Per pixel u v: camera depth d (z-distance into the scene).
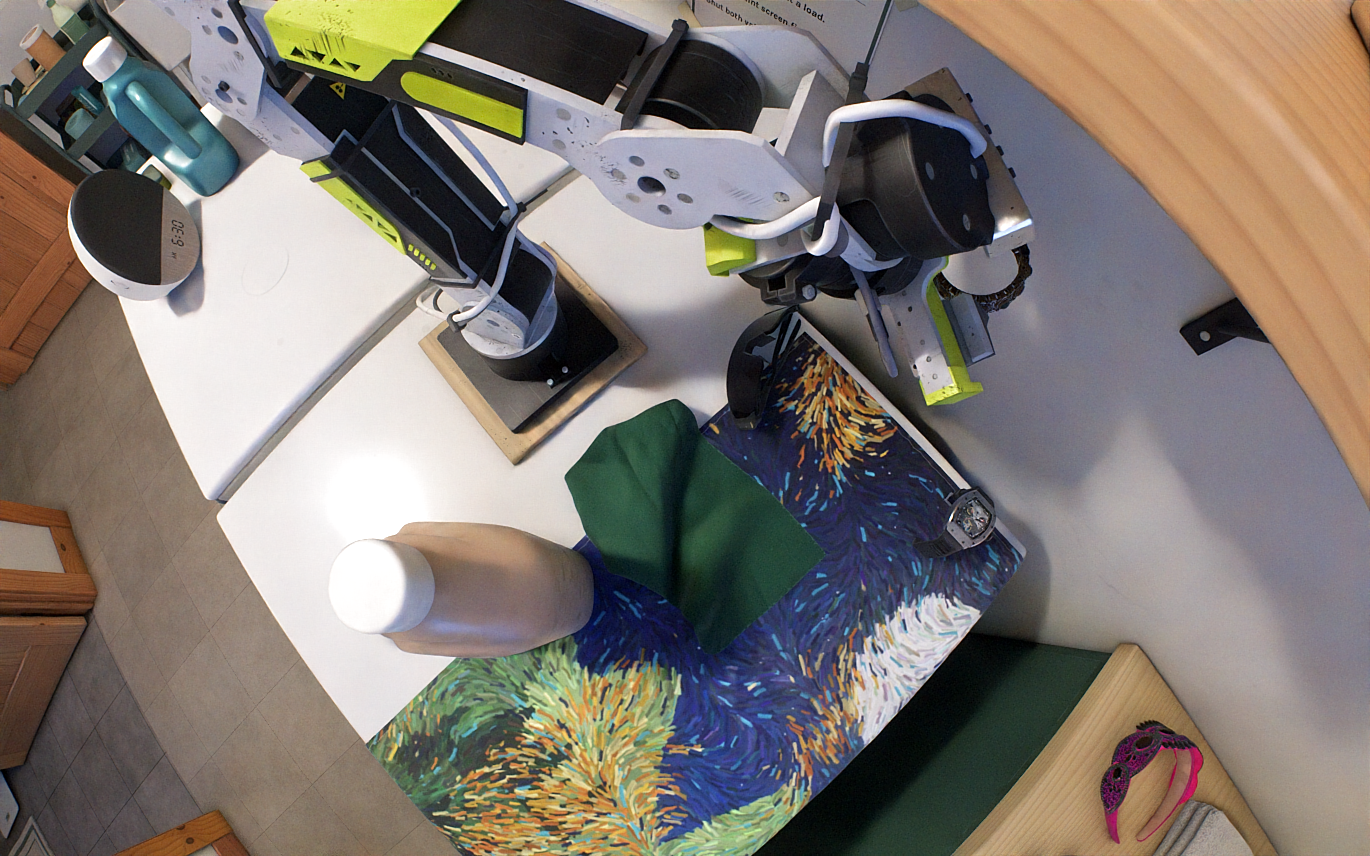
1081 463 0.503
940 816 0.685
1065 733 0.596
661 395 0.579
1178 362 0.329
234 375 0.580
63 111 1.197
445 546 0.330
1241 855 0.471
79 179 1.553
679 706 0.521
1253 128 0.051
